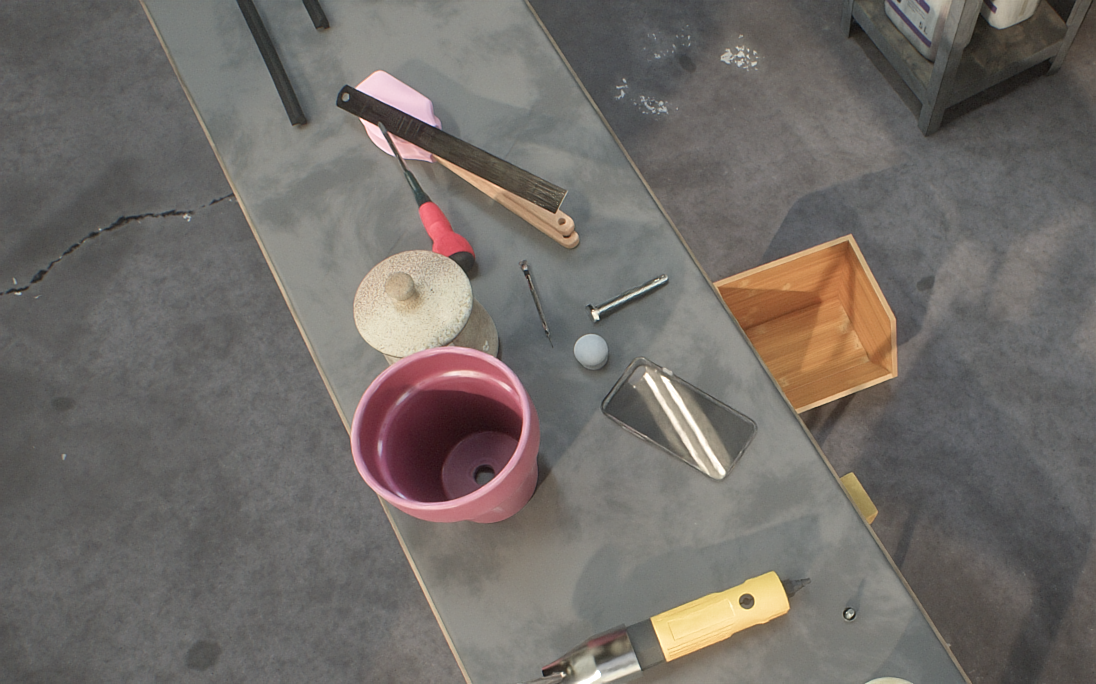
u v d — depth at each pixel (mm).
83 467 1524
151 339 1596
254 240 1655
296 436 1539
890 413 1546
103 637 1438
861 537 710
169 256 1646
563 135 824
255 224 799
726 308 804
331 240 792
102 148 1717
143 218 1670
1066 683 1410
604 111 1737
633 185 807
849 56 1774
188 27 863
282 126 829
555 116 831
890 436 1534
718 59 1773
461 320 667
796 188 1682
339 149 821
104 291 1625
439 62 850
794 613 692
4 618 1448
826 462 760
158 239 1657
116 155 1712
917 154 1704
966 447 1527
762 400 745
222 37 860
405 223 797
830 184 1684
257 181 811
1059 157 1701
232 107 836
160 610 1450
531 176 738
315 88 842
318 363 790
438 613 697
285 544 1482
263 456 1528
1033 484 1507
